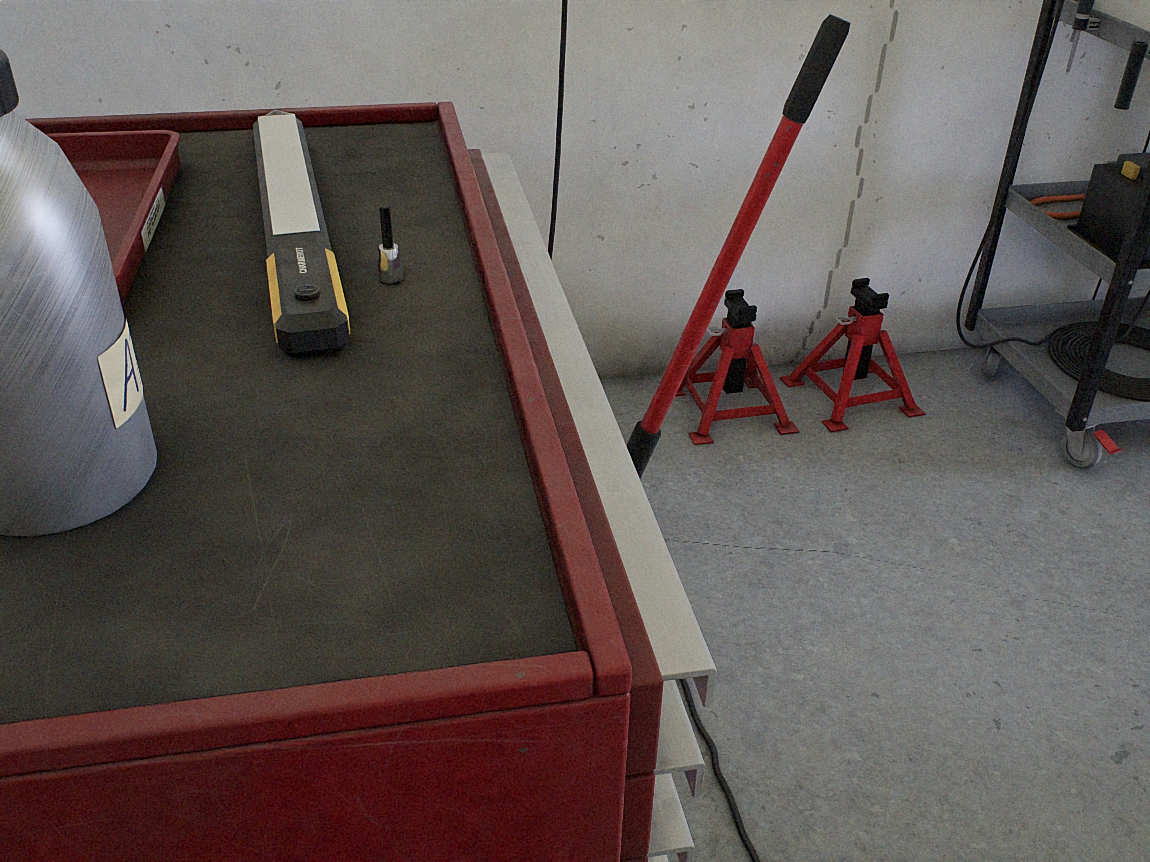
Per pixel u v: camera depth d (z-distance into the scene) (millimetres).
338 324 585
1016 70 2348
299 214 690
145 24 1975
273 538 465
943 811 1585
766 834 1547
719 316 2550
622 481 549
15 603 429
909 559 2054
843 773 1638
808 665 1822
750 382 2573
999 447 2372
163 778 377
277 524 473
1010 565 2044
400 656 409
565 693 391
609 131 2252
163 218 748
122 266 622
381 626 422
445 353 600
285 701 375
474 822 422
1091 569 2038
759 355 2360
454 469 509
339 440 528
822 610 1934
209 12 1984
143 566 449
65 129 885
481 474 506
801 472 2282
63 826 380
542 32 2116
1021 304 2697
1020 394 2557
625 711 403
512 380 565
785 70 2251
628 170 2307
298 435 531
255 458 514
